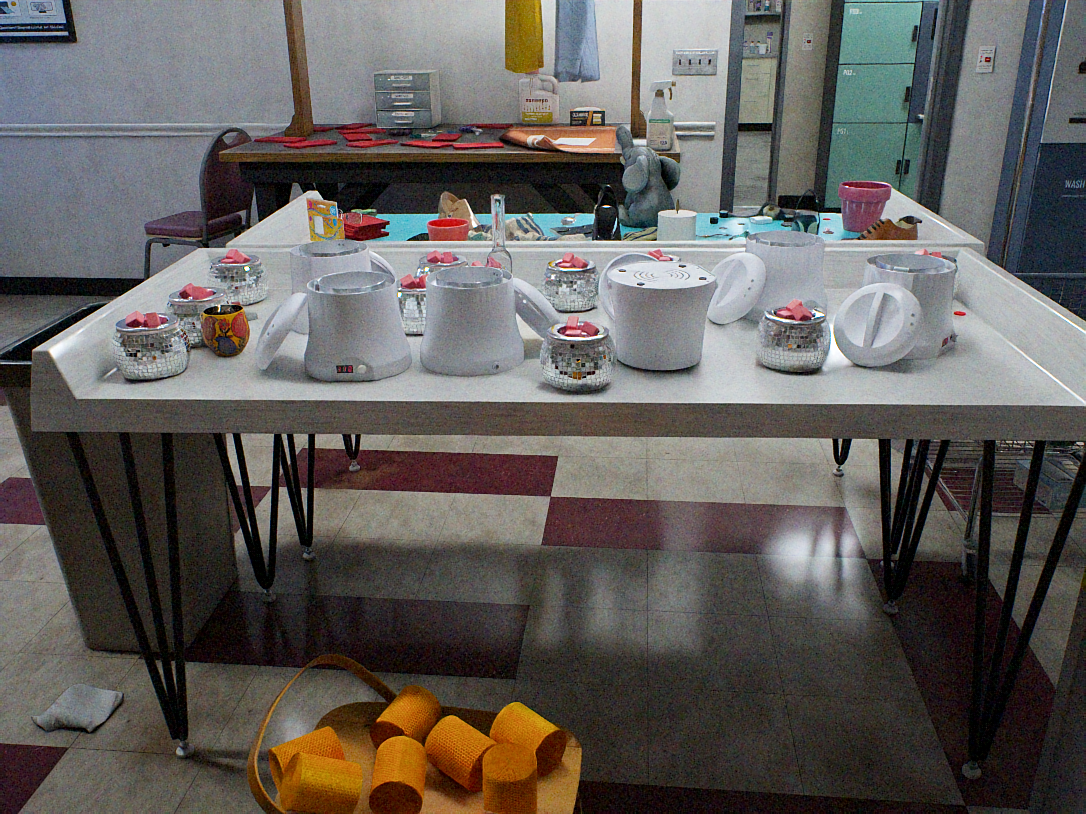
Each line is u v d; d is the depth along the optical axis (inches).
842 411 61.38
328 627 96.16
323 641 94.03
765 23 471.19
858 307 67.98
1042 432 61.12
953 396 62.15
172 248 204.91
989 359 68.50
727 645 92.61
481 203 194.58
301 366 69.02
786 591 101.01
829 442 135.24
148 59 190.32
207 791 76.10
